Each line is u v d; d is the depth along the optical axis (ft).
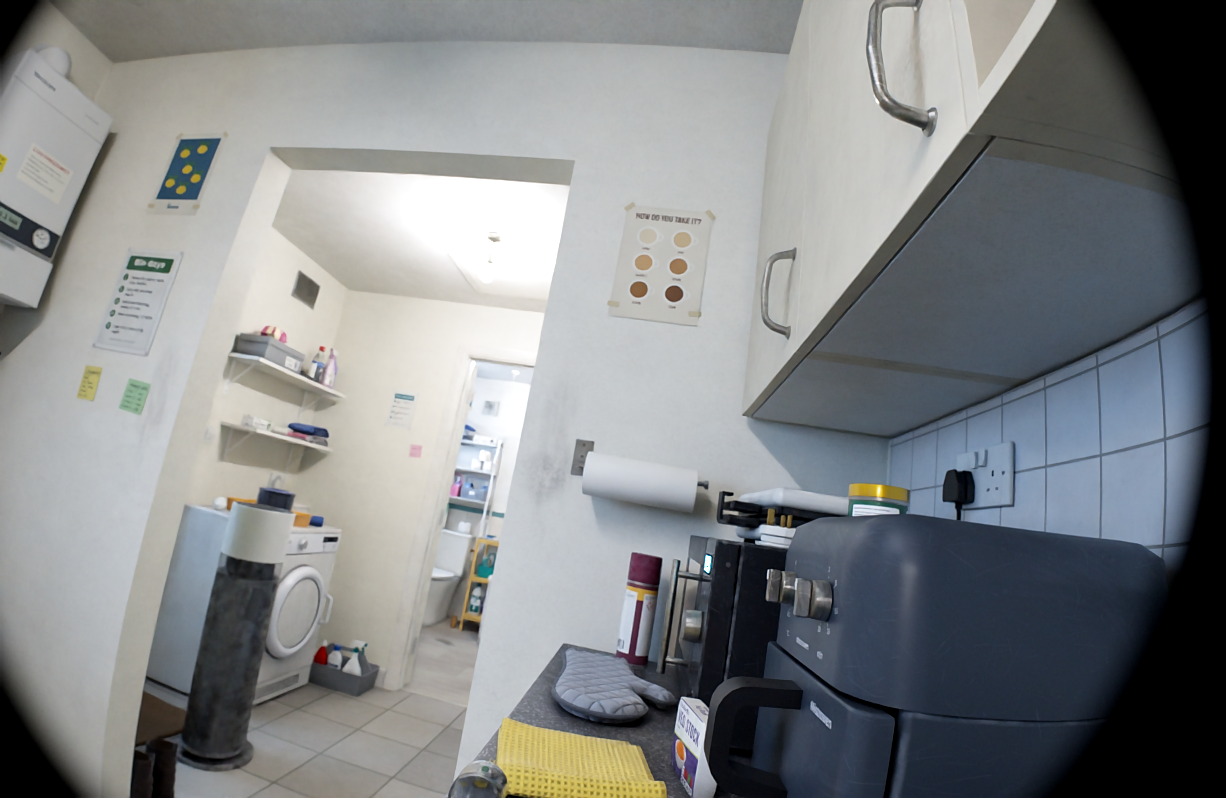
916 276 1.643
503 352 11.473
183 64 5.935
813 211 2.458
